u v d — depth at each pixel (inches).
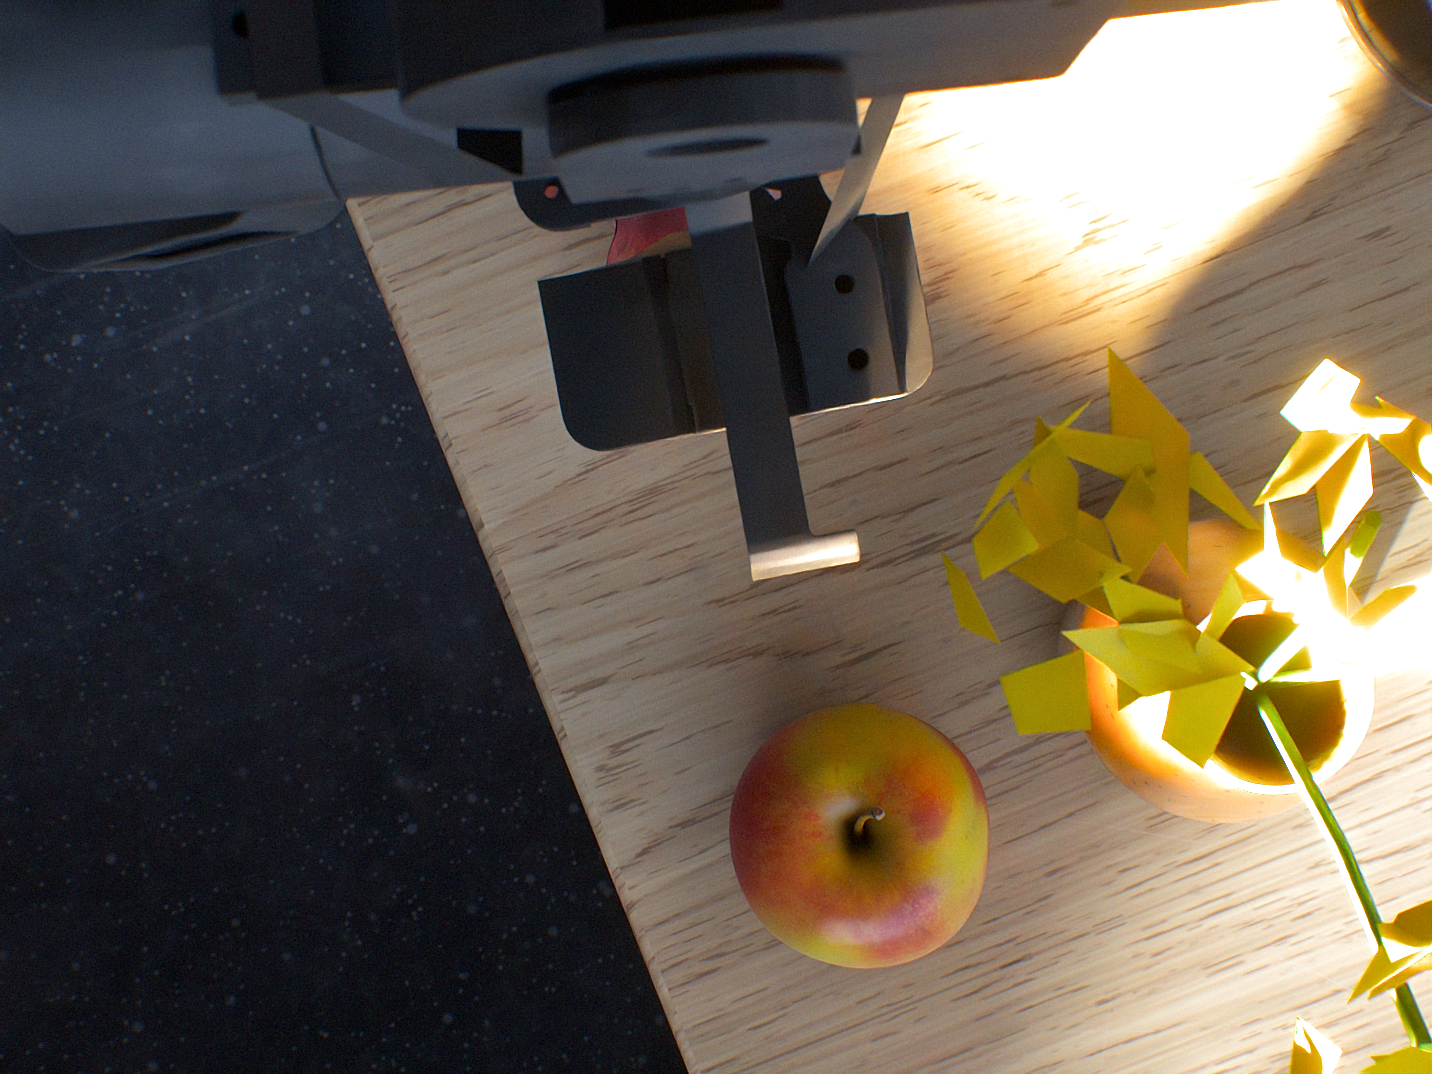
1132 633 15.50
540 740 57.48
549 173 14.34
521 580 28.25
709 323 18.01
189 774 57.59
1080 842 28.21
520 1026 57.58
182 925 57.65
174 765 57.60
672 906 28.28
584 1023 57.56
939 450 28.17
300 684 57.53
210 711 57.57
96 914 57.67
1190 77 28.08
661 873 28.28
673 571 28.23
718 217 17.94
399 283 28.22
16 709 57.63
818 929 26.25
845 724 26.54
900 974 28.26
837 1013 28.28
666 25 10.49
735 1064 28.30
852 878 26.16
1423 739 28.15
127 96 13.45
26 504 57.56
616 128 11.15
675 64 11.14
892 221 18.79
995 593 28.19
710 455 28.21
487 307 28.21
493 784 57.51
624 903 28.33
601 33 10.53
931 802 26.12
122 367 57.48
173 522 57.52
